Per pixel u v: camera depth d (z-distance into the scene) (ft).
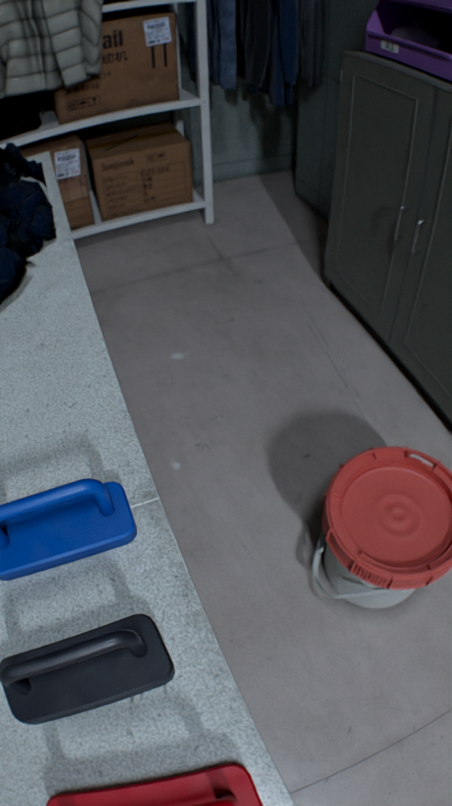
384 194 4.450
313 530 4.153
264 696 3.252
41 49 4.426
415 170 3.891
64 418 1.570
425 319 4.537
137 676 1.010
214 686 1.042
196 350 5.594
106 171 6.297
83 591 1.197
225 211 7.712
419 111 3.492
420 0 2.977
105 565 1.247
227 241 7.091
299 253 6.862
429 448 4.666
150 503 1.369
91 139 6.766
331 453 4.663
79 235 6.743
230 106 7.506
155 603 1.180
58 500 1.159
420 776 2.703
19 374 1.705
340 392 5.155
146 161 6.396
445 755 2.788
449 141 3.333
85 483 1.177
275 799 0.847
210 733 0.964
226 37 5.150
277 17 5.185
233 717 0.990
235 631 3.599
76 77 4.750
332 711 3.145
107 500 1.239
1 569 1.174
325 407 5.027
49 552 1.212
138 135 6.718
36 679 0.989
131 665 1.027
